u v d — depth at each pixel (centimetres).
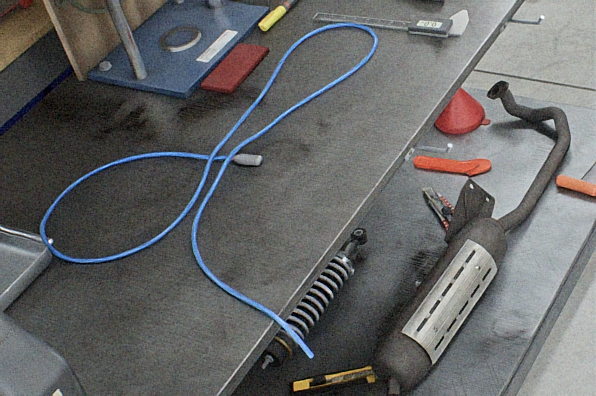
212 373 122.3
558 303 214.7
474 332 209.1
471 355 205.2
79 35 164.1
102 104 161.9
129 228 141.4
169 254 137.0
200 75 162.1
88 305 132.3
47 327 130.5
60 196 147.0
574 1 321.7
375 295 219.1
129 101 161.6
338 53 164.0
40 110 162.7
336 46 165.4
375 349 198.4
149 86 161.8
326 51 164.7
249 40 169.4
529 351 205.9
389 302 217.3
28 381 102.3
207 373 122.4
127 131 156.4
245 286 131.4
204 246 137.3
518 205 232.7
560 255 220.9
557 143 239.9
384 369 197.0
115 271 136.0
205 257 135.8
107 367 124.8
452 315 203.6
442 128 253.1
